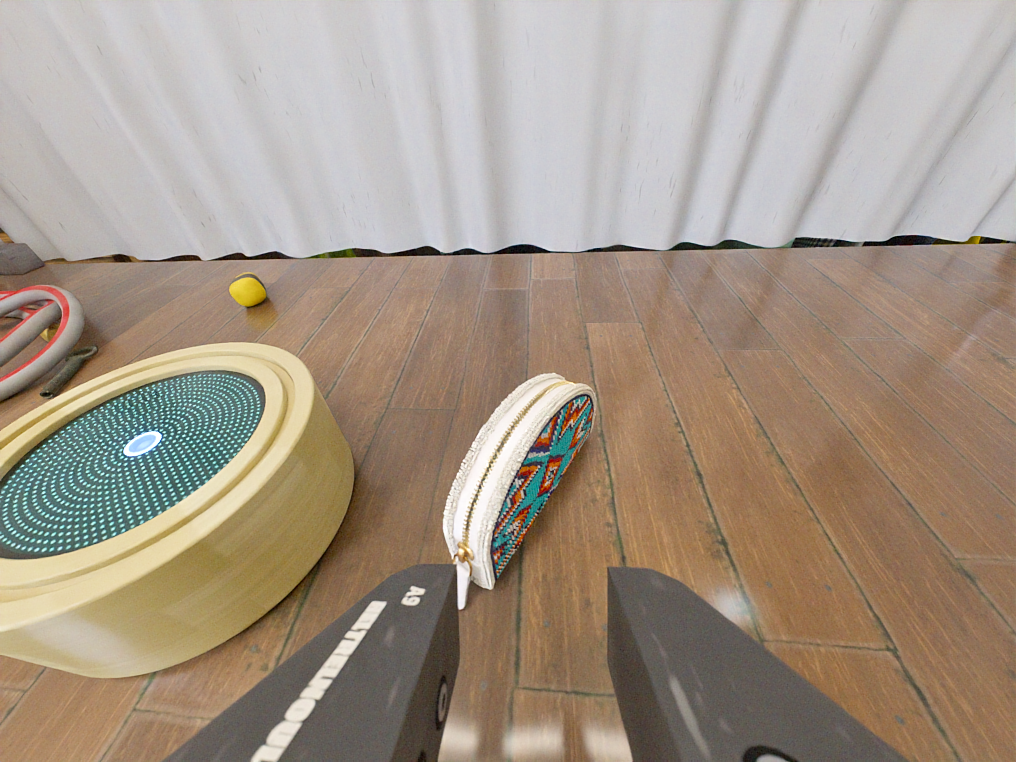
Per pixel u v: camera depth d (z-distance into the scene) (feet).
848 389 0.956
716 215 1.588
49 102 1.480
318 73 1.390
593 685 0.537
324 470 0.666
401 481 0.817
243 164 1.591
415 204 1.724
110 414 0.675
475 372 1.087
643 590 0.256
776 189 1.505
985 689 0.512
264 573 0.576
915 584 0.613
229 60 1.345
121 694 0.558
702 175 1.537
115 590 0.431
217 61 1.337
